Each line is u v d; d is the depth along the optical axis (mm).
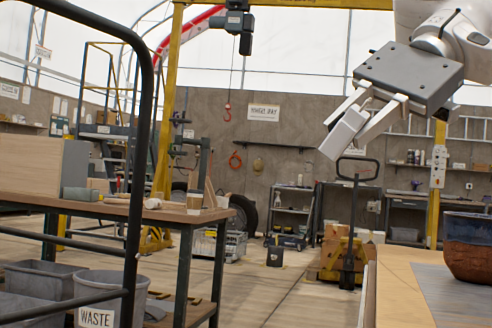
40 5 959
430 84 736
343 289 5288
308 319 4048
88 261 5485
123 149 13489
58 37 11048
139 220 1259
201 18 15217
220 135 9383
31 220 8232
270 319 3959
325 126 746
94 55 12532
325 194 8968
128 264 1251
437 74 748
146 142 1262
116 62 13611
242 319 3892
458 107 824
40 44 9952
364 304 550
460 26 777
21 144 3123
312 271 5591
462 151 8540
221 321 3789
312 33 14637
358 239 5301
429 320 403
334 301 4728
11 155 3135
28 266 3362
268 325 3794
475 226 558
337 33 14497
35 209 3046
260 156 9223
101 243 6741
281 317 4042
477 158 8486
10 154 3136
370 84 770
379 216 8770
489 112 8476
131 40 1192
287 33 14781
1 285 4108
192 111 9507
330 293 5052
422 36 793
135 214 1253
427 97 720
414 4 861
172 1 6641
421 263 702
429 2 844
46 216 4160
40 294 3074
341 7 6258
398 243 7992
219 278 3505
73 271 3325
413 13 871
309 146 9058
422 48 794
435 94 729
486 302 480
